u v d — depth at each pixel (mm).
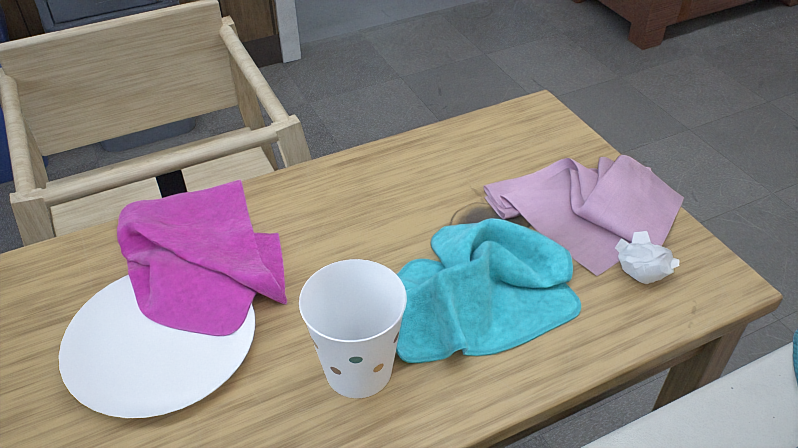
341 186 765
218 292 639
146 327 625
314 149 1975
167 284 632
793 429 533
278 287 627
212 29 1052
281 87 2197
